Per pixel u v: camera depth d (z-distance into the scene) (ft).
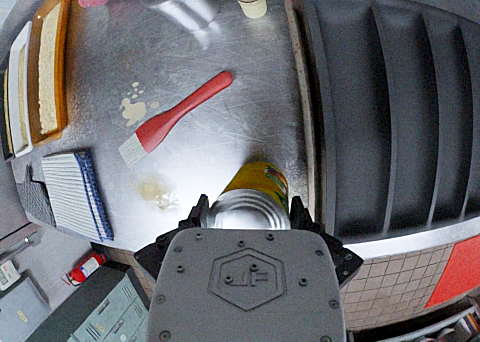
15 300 1.993
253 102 0.801
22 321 1.917
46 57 0.888
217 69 0.786
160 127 0.875
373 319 4.616
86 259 4.689
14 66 0.968
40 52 0.880
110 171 1.054
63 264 4.073
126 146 0.950
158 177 0.990
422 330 3.566
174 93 0.850
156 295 0.272
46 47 0.866
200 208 0.561
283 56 0.722
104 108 0.945
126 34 0.799
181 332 0.214
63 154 1.040
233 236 0.400
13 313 1.774
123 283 5.051
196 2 0.547
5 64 0.998
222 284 0.296
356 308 4.582
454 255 3.451
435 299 3.995
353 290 4.387
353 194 0.809
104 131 0.986
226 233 0.409
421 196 0.713
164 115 0.856
